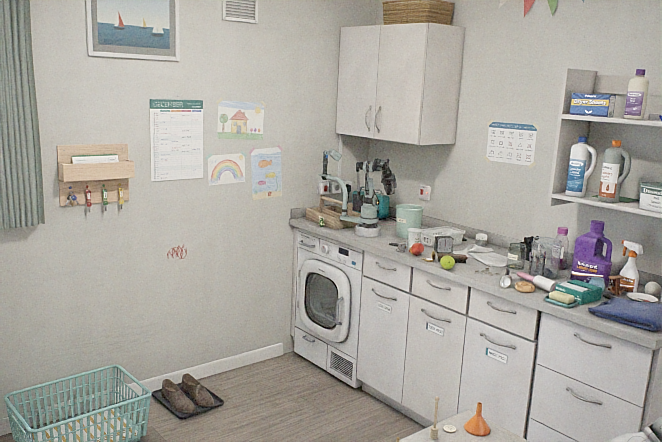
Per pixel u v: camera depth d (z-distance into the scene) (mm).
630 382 2358
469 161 3609
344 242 3543
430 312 3116
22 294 3023
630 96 2624
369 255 3424
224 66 3455
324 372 3902
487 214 3551
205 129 3459
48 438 3002
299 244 3946
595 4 2943
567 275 2991
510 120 3368
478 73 3496
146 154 3274
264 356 4031
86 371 3306
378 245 3384
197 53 3340
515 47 3297
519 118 3324
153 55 3174
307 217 3920
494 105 3437
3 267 2945
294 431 3234
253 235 3803
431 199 3865
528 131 3289
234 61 3487
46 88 2906
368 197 3544
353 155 4181
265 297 3956
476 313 2892
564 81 2823
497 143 3447
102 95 3072
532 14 3201
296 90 3788
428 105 3464
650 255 2869
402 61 3493
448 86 3536
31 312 3067
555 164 2901
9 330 3019
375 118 3658
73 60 2956
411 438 1554
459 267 3042
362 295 3505
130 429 3106
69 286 3159
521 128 3320
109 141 3139
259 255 3861
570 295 2574
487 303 2829
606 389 2436
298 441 3146
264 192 3788
